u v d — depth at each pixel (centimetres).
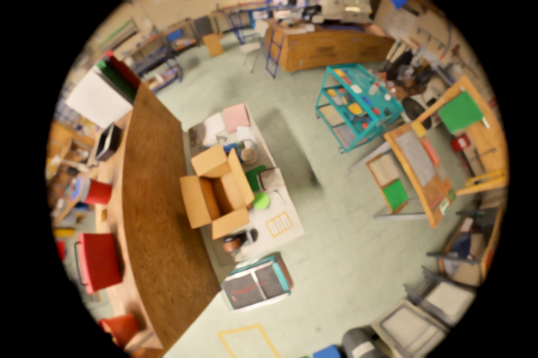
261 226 77.8
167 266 41.9
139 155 49.3
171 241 51.4
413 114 101.0
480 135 37.7
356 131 119.6
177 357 81.0
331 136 180.2
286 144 177.3
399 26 165.2
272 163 89.8
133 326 17.4
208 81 230.1
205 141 91.5
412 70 113.7
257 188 84.5
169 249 47.8
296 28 154.6
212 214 67.6
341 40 171.6
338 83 217.9
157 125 70.0
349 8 156.6
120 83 40.2
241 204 81.4
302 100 202.4
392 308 102.8
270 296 111.1
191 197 62.6
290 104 199.8
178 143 92.7
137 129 50.9
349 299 115.7
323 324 107.3
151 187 52.1
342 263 130.5
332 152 172.5
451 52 100.5
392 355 53.8
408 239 132.1
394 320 87.4
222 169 80.0
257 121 190.5
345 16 145.9
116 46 163.2
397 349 52.2
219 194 83.6
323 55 195.9
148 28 190.7
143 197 45.1
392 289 113.5
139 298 23.3
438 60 83.0
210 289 58.5
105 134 40.3
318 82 217.8
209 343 97.1
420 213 79.7
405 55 89.5
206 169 72.1
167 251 46.1
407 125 88.0
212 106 205.0
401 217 100.1
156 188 55.4
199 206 63.1
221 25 296.5
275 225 77.7
